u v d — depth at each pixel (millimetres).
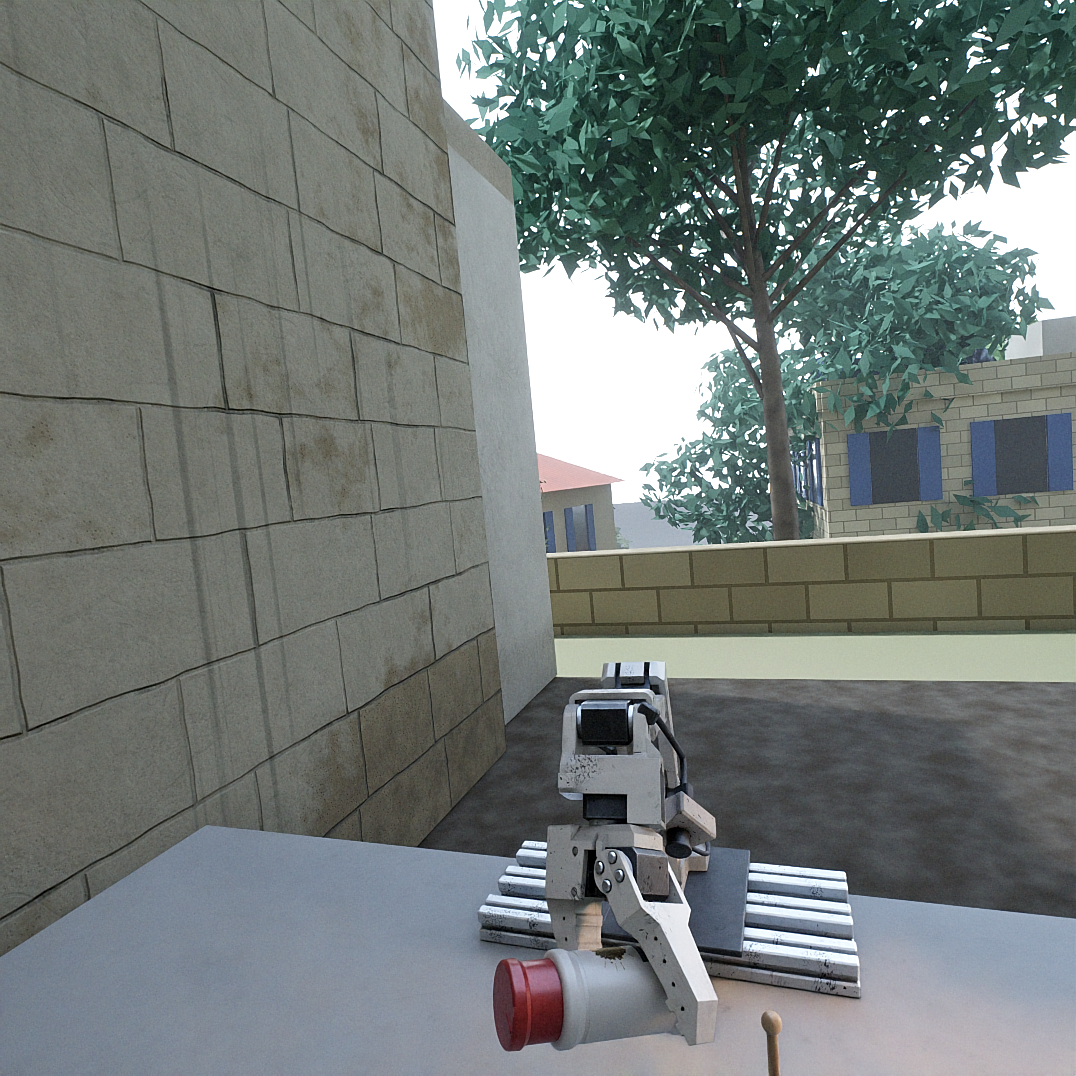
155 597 1395
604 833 385
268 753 1666
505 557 3453
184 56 1548
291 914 746
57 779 1189
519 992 323
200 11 1601
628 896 351
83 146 1305
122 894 817
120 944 722
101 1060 569
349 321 2092
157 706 1384
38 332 1204
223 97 1654
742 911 626
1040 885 1811
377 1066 538
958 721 2911
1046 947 597
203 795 1477
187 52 1557
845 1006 554
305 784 1783
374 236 2254
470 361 3196
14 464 1153
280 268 1810
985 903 1761
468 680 2710
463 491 2768
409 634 2312
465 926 699
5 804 1109
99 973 679
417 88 2600
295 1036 576
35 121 1221
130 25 1419
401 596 2279
